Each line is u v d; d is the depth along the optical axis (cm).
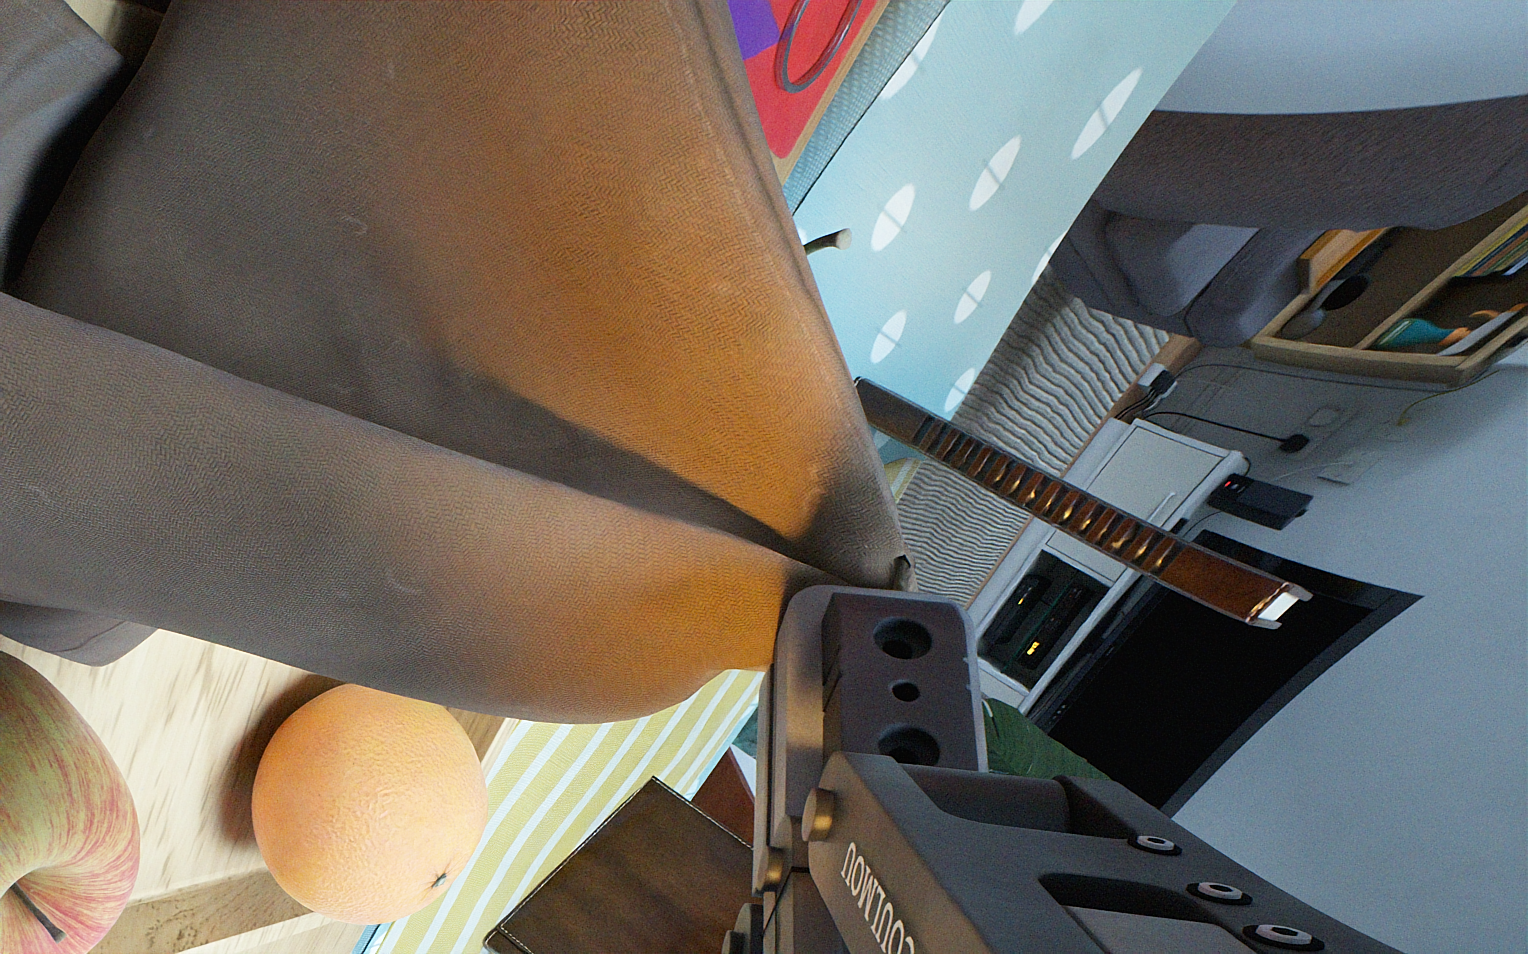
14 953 27.1
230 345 19.8
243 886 43.2
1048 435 381.6
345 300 18.8
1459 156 154.9
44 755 24.9
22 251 22.5
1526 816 408.8
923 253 54.8
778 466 15.7
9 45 16.1
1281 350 403.8
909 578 15.3
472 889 69.9
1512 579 404.4
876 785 10.0
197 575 16.3
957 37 45.3
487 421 18.1
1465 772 413.0
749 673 76.3
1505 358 392.9
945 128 48.9
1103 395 391.9
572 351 17.1
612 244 15.7
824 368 14.8
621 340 16.5
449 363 18.3
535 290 16.9
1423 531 411.3
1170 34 56.4
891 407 57.7
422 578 15.7
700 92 14.4
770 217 14.7
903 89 45.1
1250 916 7.5
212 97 17.4
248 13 16.5
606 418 17.3
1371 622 401.1
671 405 16.5
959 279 59.0
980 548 413.9
